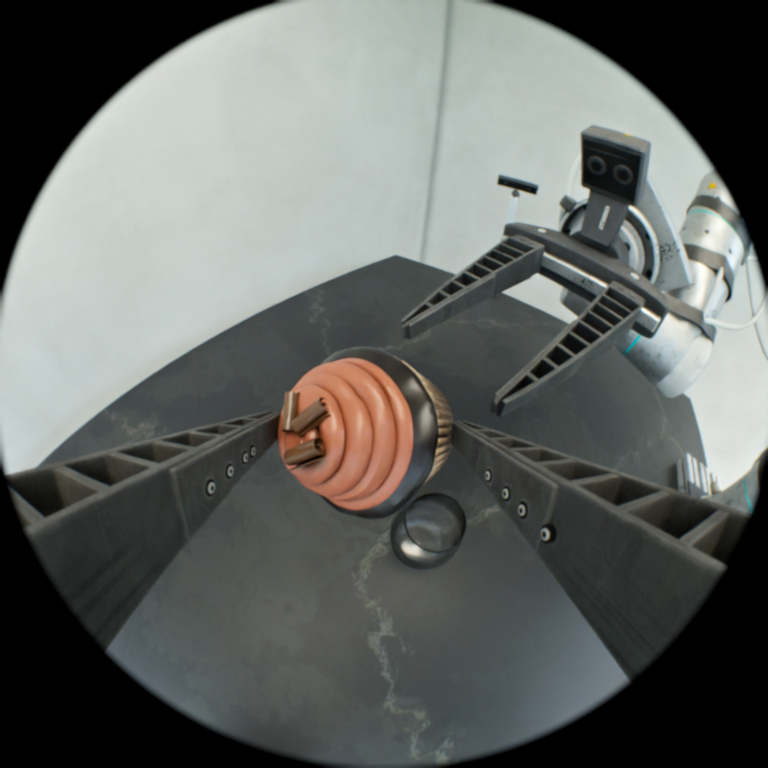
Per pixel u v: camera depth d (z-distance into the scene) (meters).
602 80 0.377
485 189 0.990
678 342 0.186
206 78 0.275
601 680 0.135
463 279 0.143
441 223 1.227
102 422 0.381
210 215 0.516
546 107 0.599
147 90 0.201
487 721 0.132
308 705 0.150
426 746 0.113
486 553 0.303
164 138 0.311
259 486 0.354
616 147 0.080
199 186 0.450
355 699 0.163
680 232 0.185
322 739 0.116
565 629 0.210
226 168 0.473
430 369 0.562
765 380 0.399
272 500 0.342
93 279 0.349
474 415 0.479
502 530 0.326
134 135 0.253
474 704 0.154
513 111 0.689
